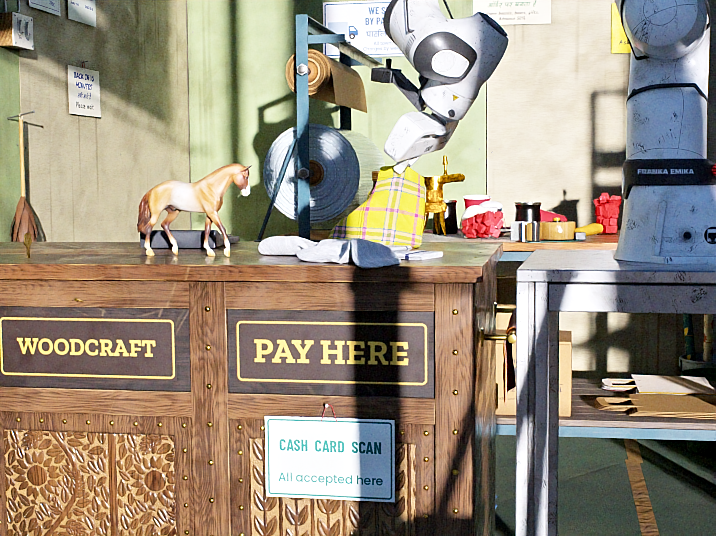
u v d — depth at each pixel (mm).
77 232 3555
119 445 1765
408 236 2065
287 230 4579
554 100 4350
